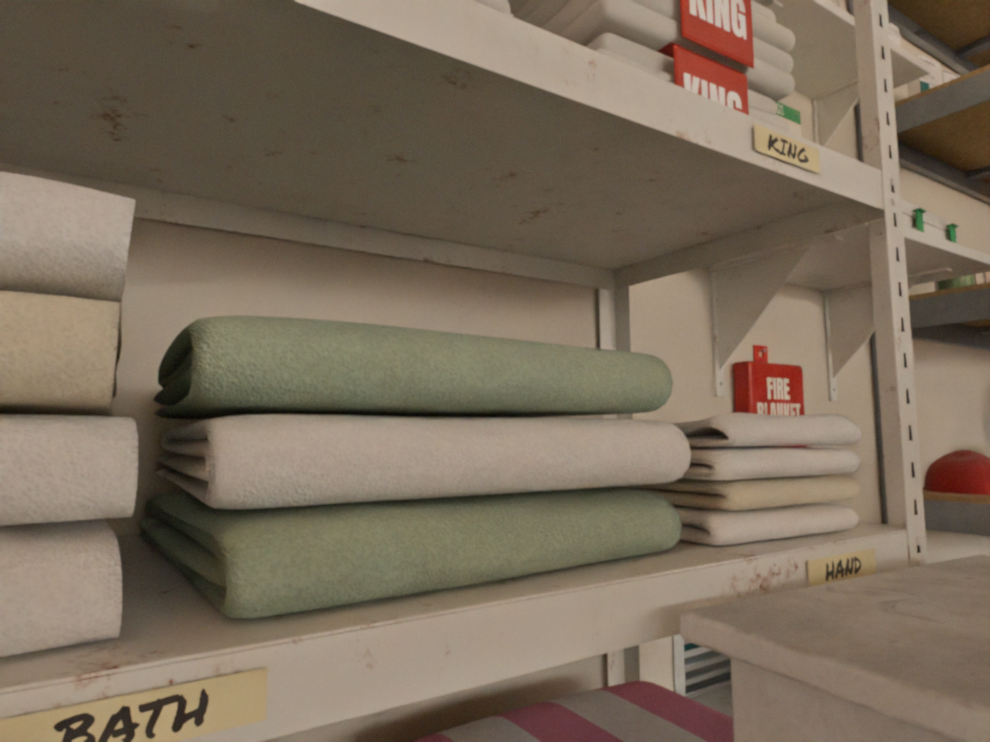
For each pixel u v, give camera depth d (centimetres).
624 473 47.9
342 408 41.2
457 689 36.9
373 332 39.5
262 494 35.0
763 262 115.3
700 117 53.6
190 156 62.6
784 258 111.9
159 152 61.7
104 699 27.5
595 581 44.1
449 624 37.0
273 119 55.4
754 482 59.5
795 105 145.7
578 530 45.9
